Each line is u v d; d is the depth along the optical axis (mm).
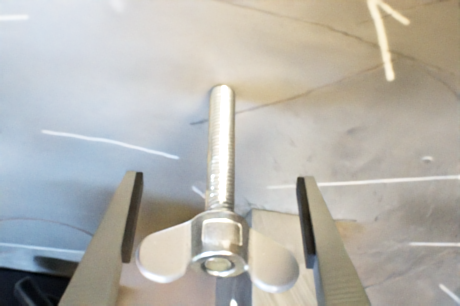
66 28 193
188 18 189
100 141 233
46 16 189
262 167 243
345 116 220
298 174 246
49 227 280
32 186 256
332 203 260
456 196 255
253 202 261
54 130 229
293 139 230
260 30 191
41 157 241
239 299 256
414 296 322
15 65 205
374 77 205
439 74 204
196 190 256
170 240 175
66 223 277
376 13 185
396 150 233
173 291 324
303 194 183
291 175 247
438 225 271
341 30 191
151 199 261
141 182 186
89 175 250
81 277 153
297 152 236
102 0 184
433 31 190
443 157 236
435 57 198
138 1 184
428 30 190
